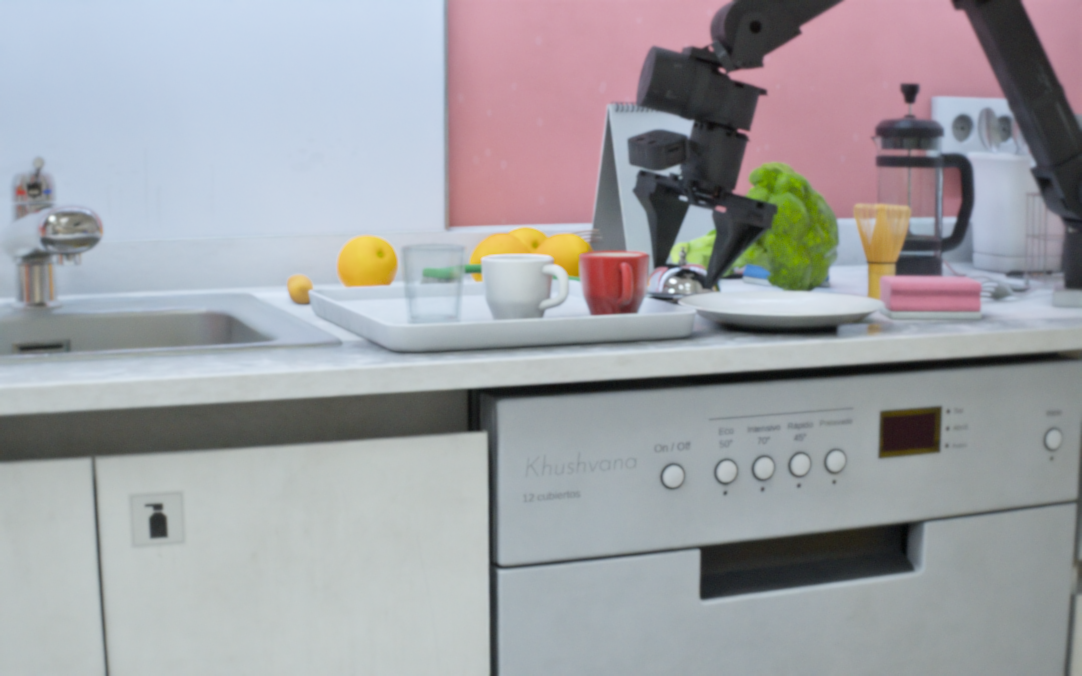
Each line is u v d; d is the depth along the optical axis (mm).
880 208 1620
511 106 1893
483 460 1288
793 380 1379
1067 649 1544
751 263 1682
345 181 1818
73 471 1174
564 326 1329
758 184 1668
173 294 1759
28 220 1478
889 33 2062
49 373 1187
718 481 1361
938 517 1452
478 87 1876
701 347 1325
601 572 1336
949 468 1447
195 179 1757
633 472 1333
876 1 2050
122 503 1190
